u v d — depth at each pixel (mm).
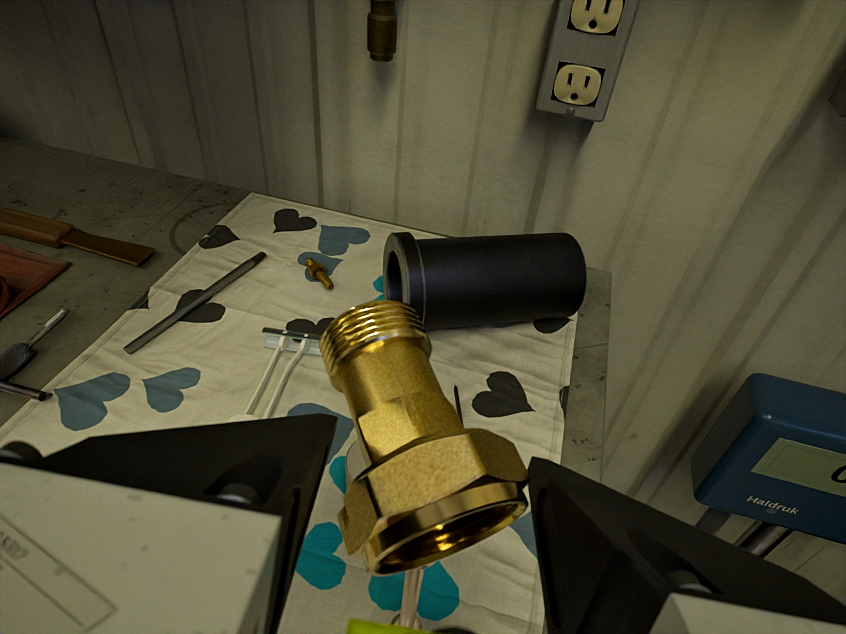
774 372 606
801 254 508
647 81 459
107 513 59
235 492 71
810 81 426
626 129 487
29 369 407
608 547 84
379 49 449
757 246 522
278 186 628
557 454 386
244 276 501
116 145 658
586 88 424
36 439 365
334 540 330
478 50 479
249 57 541
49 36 589
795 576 86
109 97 617
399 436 117
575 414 415
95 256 507
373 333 129
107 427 375
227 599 53
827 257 510
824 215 481
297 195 631
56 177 599
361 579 315
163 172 623
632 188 519
